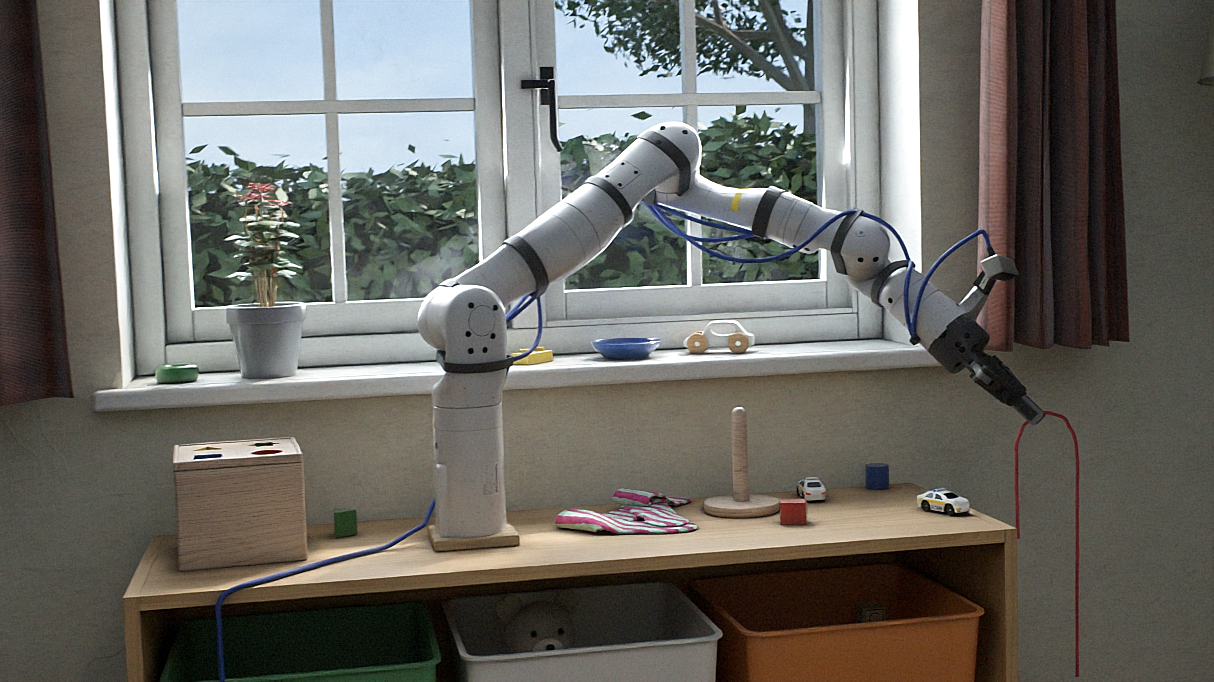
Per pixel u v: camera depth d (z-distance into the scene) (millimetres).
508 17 2367
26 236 2029
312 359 2349
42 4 2082
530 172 2393
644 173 2152
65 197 2108
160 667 1998
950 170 2360
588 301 2454
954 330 2067
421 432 2231
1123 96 2408
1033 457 2426
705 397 2311
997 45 2234
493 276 2073
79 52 2097
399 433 2224
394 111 2377
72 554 2147
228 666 2135
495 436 2011
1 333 1954
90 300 2125
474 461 1995
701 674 1966
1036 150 2244
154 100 2299
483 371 1989
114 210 2148
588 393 2275
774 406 2334
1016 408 2051
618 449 2291
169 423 2159
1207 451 2486
